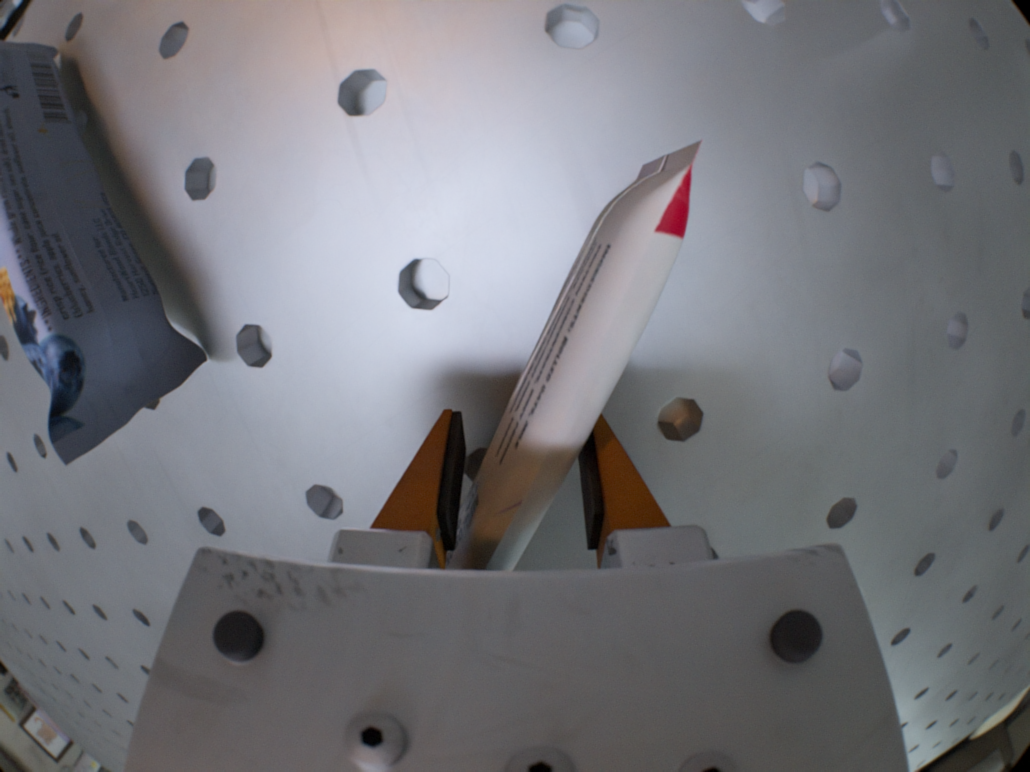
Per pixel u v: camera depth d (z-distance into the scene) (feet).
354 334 0.389
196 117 0.327
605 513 0.269
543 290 0.367
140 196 0.354
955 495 0.406
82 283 0.263
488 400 0.401
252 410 0.421
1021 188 0.271
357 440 0.422
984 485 0.399
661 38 0.291
